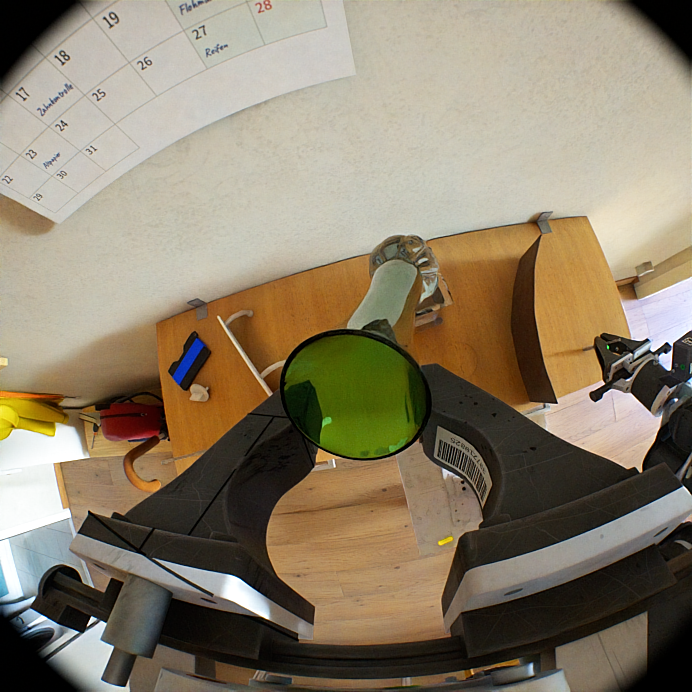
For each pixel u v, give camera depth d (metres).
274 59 0.131
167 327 0.516
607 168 0.291
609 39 0.114
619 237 0.570
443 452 0.081
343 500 1.247
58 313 0.345
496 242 0.454
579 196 0.372
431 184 0.326
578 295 0.422
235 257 0.394
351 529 1.221
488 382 0.427
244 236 0.351
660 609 0.106
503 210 0.407
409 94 0.189
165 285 0.403
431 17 0.118
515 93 0.185
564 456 0.052
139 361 0.747
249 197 0.283
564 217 0.445
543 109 0.201
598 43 0.119
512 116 0.215
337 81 0.168
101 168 0.159
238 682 1.114
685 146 0.220
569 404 1.163
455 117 0.219
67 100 0.097
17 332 0.334
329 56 0.138
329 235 0.403
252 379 0.476
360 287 0.474
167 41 0.095
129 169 0.175
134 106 0.126
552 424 1.164
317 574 1.202
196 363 0.486
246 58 0.125
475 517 0.729
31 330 0.351
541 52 0.138
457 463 0.079
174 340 0.509
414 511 0.767
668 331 1.103
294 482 0.088
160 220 0.266
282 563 1.231
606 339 0.345
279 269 0.467
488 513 0.062
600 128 0.216
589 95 0.173
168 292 0.428
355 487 1.249
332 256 0.467
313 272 0.488
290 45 0.124
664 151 0.237
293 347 0.474
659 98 0.157
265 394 0.470
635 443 1.063
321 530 1.237
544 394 0.355
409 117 0.216
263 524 0.074
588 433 1.125
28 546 1.500
